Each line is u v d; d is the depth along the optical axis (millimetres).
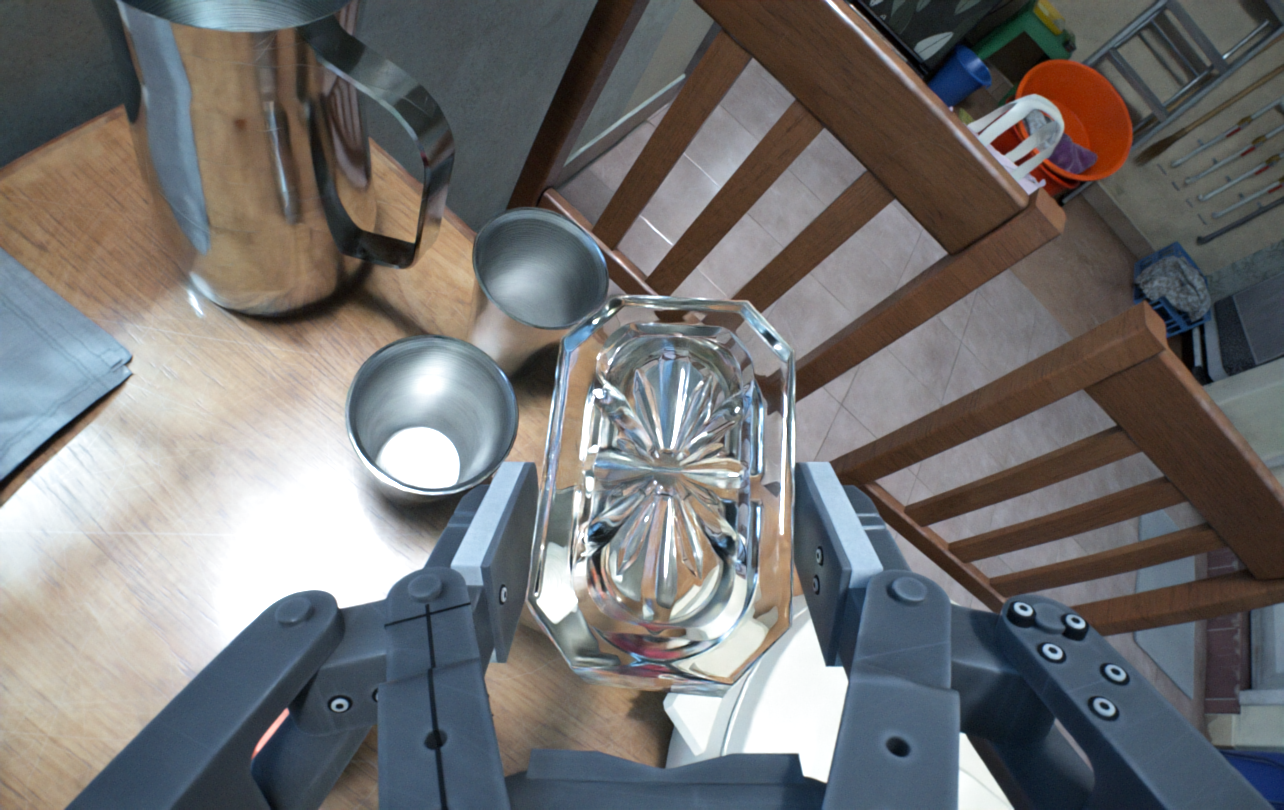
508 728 299
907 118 430
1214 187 2588
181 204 237
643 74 1323
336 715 82
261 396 305
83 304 281
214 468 283
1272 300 2388
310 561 288
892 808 51
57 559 240
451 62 662
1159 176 2703
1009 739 79
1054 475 582
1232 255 2724
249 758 65
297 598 82
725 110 1823
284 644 76
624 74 1212
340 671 80
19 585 230
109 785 55
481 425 298
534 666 316
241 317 315
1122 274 2820
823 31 421
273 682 70
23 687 217
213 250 259
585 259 322
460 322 371
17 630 224
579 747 310
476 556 95
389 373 262
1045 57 2604
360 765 265
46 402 250
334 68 199
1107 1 2370
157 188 235
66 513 248
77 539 247
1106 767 60
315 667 77
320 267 295
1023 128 2181
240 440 293
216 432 290
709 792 59
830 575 97
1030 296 2264
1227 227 2624
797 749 243
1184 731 59
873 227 1939
